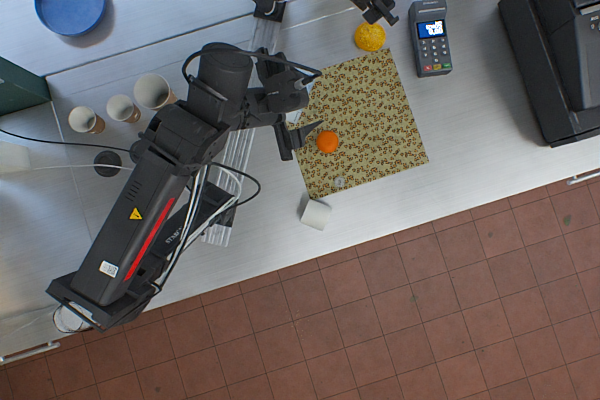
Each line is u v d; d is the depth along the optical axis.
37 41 0.873
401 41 0.875
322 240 0.850
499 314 1.725
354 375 1.710
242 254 0.848
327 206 0.816
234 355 1.714
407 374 1.710
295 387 1.706
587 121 0.764
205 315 1.723
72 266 0.846
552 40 0.760
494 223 1.747
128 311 0.464
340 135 0.862
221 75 0.401
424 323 1.722
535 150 0.862
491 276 1.734
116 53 0.874
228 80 0.407
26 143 0.861
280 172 0.858
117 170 0.850
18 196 0.854
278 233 0.851
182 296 0.843
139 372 1.709
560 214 1.750
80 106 0.805
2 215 0.852
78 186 0.856
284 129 0.530
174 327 1.720
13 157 0.815
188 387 1.706
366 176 0.857
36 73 0.869
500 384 1.709
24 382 1.706
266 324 1.721
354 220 0.853
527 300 1.729
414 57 0.873
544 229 1.746
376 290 1.730
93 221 0.851
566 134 0.786
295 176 0.858
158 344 1.716
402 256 1.738
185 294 0.843
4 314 0.840
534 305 1.728
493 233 1.745
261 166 0.859
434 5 0.829
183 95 0.867
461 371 1.711
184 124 0.403
